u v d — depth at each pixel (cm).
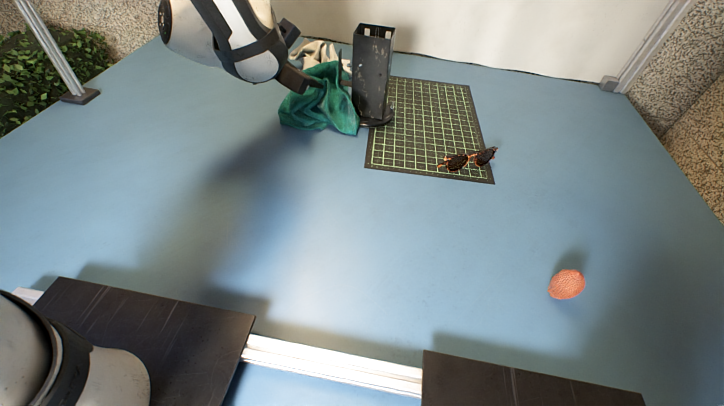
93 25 140.8
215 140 74.6
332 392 42.9
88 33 143.7
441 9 104.3
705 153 117.2
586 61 108.6
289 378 43.5
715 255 64.9
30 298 44.8
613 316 53.9
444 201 68.2
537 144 85.0
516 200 70.3
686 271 61.6
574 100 103.0
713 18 105.1
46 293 44.6
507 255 60.3
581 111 98.7
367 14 108.0
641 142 90.2
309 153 74.5
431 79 103.8
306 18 112.9
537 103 99.6
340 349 46.6
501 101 98.4
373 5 105.6
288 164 71.4
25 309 26.6
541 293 55.6
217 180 66.3
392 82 99.7
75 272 50.7
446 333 49.5
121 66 92.3
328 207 64.2
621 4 95.8
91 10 135.8
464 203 68.3
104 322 42.7
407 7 105.2
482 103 96.6
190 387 38.7
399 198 67.6
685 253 64.5
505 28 104.3
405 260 57.6
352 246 58.6
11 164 64.3
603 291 57.0
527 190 72.8
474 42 109.7
